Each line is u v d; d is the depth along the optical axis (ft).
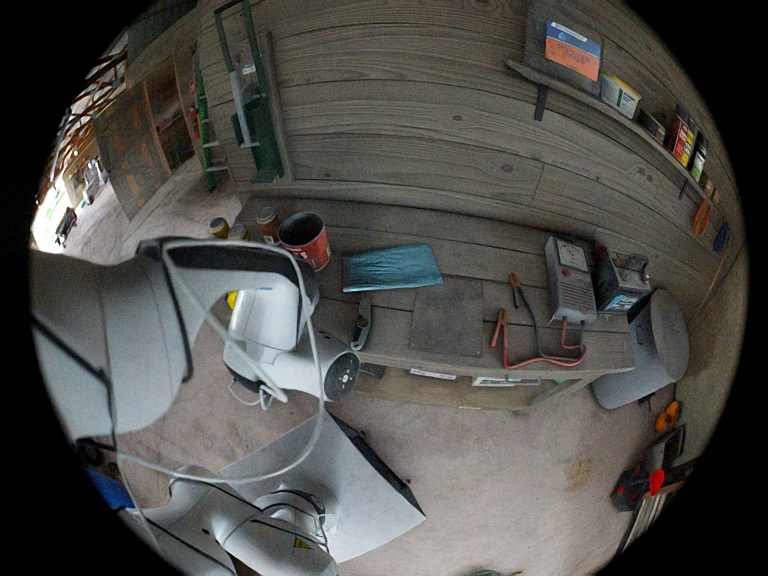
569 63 1.005
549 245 2.560
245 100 1.880
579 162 2.091
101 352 0.188
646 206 2.067
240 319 0.923
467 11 1.214
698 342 2.664
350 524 1.328
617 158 1.829
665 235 2.189
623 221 2.405
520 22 1.141
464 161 2.511
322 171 2.905
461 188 2.782
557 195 2.508
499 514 2.890
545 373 1.944
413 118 2.238
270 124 2.270
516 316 2.236
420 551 2.535
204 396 4.193
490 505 3.054
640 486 1.709
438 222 2.923
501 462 3.576
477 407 3.776
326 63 1.840
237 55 1.574
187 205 8.046
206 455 3.404
